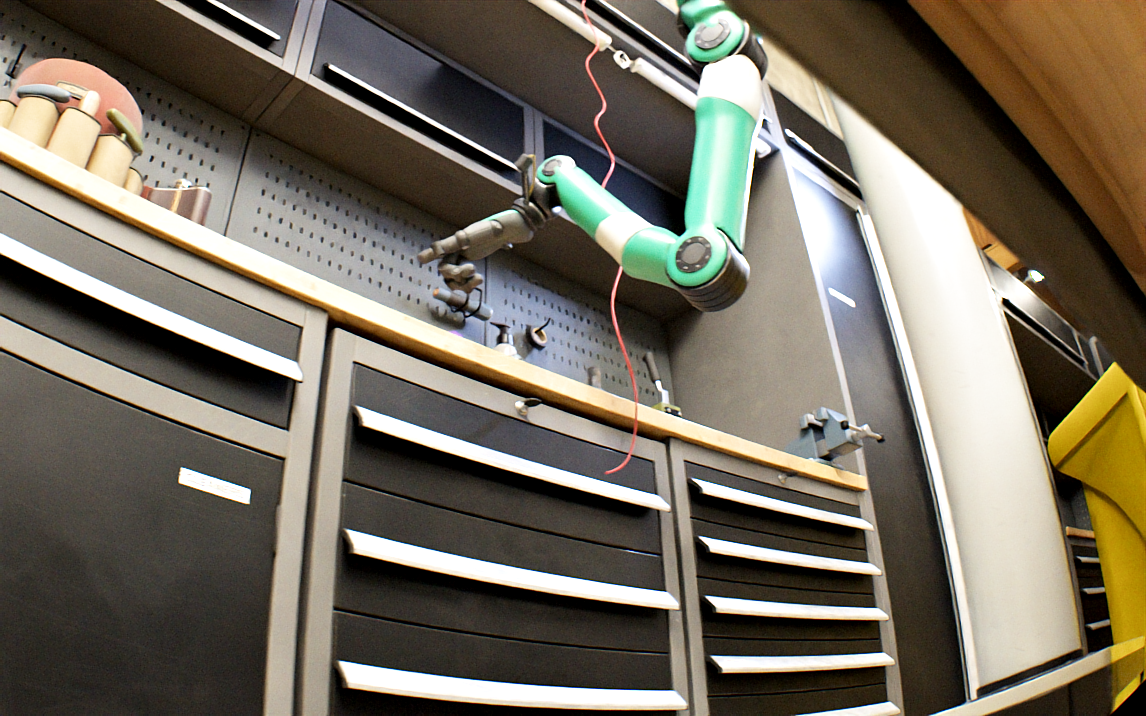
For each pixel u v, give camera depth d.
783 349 2.197
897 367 2.284
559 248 2.302
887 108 0.489
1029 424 0.830
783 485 1.618
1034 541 0.723
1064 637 0.637
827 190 2.626
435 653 0.945
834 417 1.788
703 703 1.147
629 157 2.557
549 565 1.146
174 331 0.952
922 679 1.533
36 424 0.793
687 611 1.254
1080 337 4.232
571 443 1.319
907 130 0.488
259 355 1.021
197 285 1.043
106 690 0.659
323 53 1.946
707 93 1.426
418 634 0.948
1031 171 0.774
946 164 0.516
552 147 2.350
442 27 2.194
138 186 1.337
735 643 1.274
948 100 0.676
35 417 0.797
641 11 2.415
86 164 1.243
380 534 1.007
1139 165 0.798
